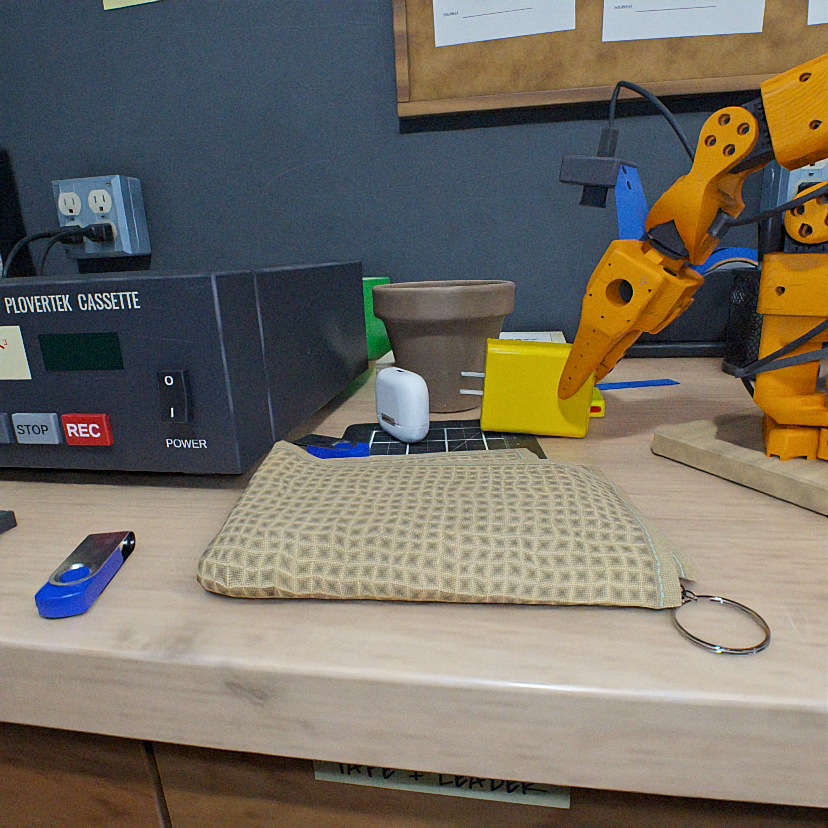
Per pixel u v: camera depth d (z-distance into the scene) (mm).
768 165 633
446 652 181
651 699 161
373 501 236
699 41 610
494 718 171
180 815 244
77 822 258
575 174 337
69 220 741
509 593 196
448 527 216
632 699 161
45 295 295
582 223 695
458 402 441
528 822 214
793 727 156
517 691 167
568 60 635
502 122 676
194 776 235
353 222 738
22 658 196
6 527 278
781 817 195
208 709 189
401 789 218
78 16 716
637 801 203
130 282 284
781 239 665
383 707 176
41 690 199
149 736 197
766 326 271
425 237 729
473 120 681
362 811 226
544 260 715
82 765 245
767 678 163
